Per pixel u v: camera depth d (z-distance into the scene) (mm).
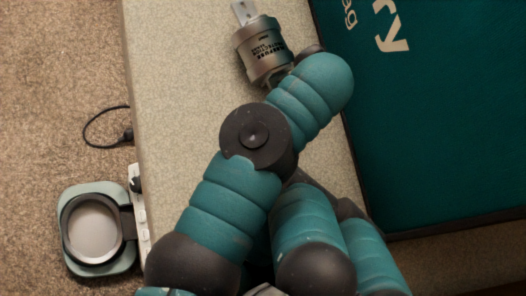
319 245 113
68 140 1254
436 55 276
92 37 1312
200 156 364
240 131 127
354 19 347
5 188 1203
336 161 382
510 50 227
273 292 109
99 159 1261
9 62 1259
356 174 383
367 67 344
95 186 1223
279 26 367
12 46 1267
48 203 1217
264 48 358
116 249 1188
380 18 318
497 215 252
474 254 390
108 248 1214
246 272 154
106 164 1262
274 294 109
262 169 124
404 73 307
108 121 1282
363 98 356
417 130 306
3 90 1244
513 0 218
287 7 398
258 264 153
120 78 1307
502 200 249
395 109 323
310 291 108
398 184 336
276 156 124
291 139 127
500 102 239
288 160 129
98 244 1211
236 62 381
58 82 1275
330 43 384
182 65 373
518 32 220
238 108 129
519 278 395
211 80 375
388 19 311
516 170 237
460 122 269
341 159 383
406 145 319
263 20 360
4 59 1258
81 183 1241
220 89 375
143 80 366
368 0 326
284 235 123
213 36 382
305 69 131
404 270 377
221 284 119
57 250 1201
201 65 376
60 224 1202
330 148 383
